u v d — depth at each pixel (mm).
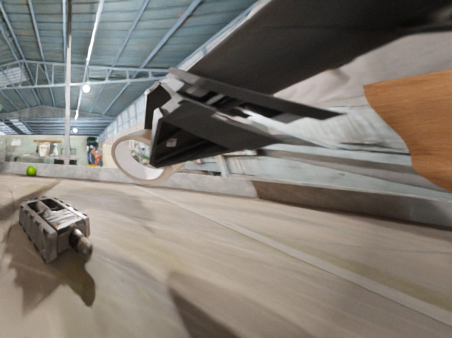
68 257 122
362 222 370
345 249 216
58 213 159
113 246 141
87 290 95
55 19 3454
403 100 344
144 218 217
